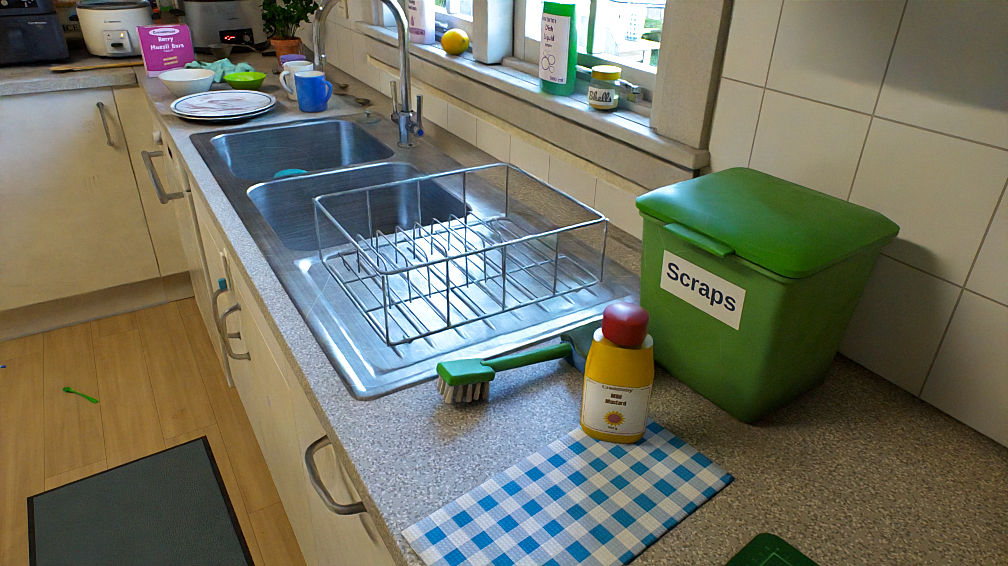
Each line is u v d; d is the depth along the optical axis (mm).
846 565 585
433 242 1134
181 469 1875
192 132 1643
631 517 623
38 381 2218
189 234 1968
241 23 2464
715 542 603
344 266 1058
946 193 710
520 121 1379
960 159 691
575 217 1235
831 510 639
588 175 1237
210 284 1865
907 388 799
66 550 1638
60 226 2295
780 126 863
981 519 634
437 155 1522
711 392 765
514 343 865
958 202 702
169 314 2591
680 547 598
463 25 1657
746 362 706
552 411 755
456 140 1631
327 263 1066
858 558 592
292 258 1065
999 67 643
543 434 722
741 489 659
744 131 913
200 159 1472
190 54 2173
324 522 1078
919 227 742
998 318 695
